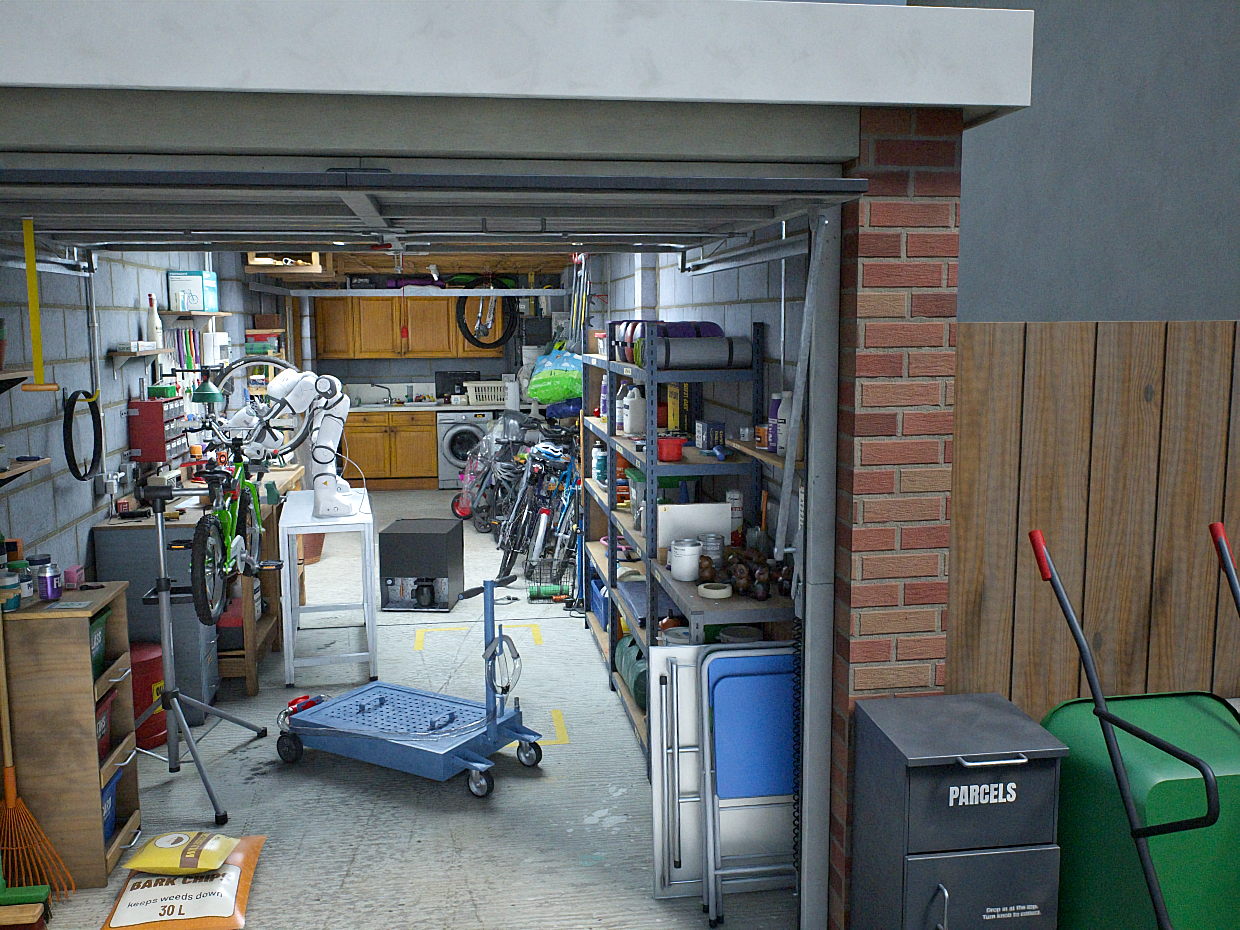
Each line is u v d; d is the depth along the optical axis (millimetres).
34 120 2435
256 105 2497
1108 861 2611
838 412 2907
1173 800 2566
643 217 2970
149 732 4681
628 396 5422
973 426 2860
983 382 2849
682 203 2884
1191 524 2985
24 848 3417
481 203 2931
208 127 2488
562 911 3380
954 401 2844
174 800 4185
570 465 8443
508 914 3365
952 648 2930
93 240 3637
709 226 3608
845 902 2954
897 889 2623
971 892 2599
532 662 5850
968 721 2732
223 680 5587
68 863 3514
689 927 3286
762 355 4201
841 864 2970
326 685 5500
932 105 2695
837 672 2965
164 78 2352
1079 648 2672
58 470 4428
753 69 2527
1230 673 3060
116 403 5198
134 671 4618
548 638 6291
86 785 3492
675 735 3389
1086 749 2689
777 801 3494
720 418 4924
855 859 2904
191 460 6404
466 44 2431
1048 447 2897
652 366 4145
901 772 2581
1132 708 2801
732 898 3450
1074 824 2690
